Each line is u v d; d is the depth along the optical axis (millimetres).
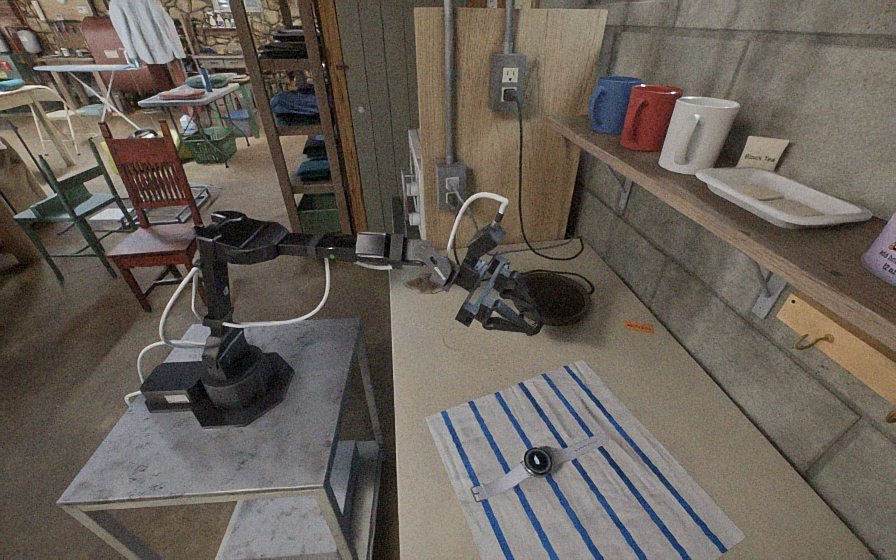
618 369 724
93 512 701
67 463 1463
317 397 842
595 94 712
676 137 551
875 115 443
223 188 3785
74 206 2355
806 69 511
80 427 1591
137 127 5347
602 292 927
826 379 524
